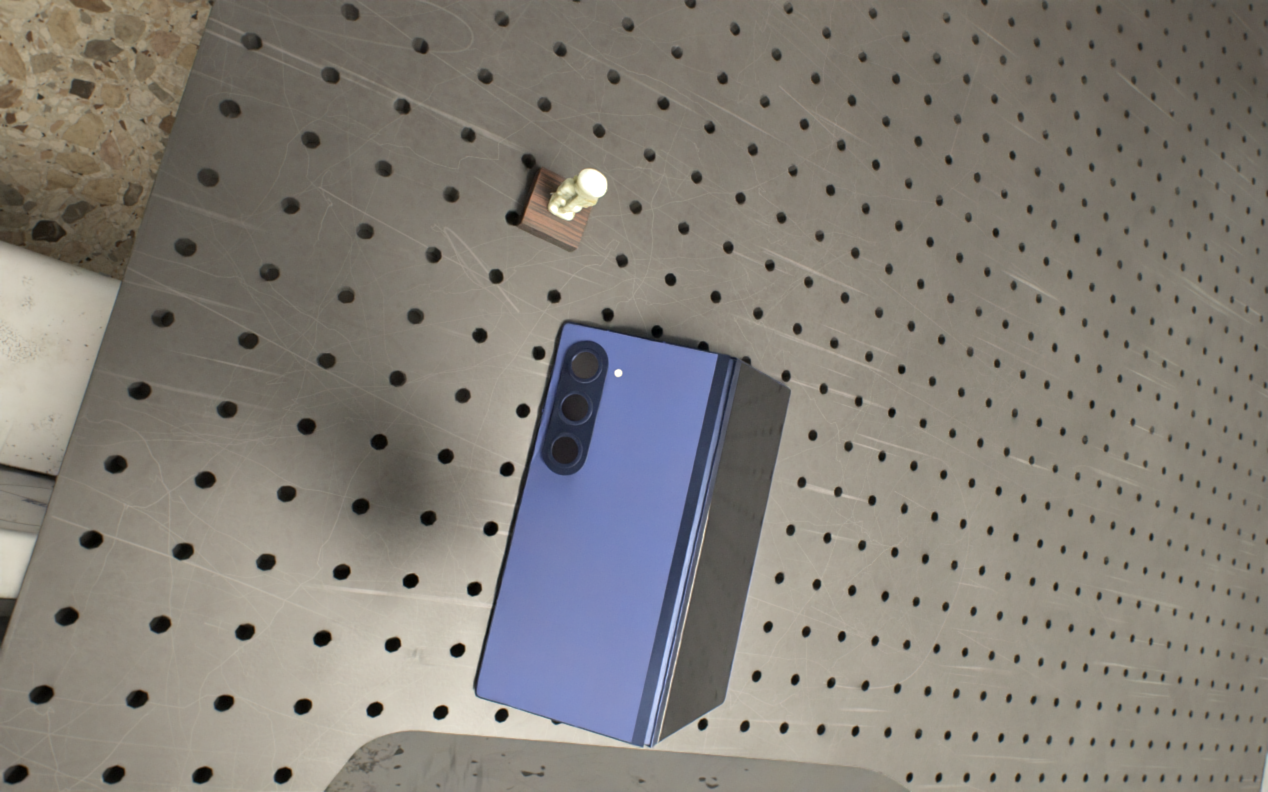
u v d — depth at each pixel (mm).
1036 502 397
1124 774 449
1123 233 426
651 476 249
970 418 369
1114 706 441
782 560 315
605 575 247
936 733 366
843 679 334
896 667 350
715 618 274
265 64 215
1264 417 518
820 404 321
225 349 213
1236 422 499
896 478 345
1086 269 410
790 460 314
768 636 312
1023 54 377
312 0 220
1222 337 485
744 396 263
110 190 775
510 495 255
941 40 348
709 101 288
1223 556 497
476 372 248
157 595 207
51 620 196
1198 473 477
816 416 320
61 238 757
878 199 333
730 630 291
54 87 750
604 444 252
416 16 234
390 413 235
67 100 755
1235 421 498
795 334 313
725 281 295
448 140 241
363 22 227
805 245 314
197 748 213
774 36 302
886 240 336
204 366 210
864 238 330
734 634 296
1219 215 477
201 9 808
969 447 369
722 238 293
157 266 204
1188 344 466
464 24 242
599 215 267
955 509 366
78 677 199
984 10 362
